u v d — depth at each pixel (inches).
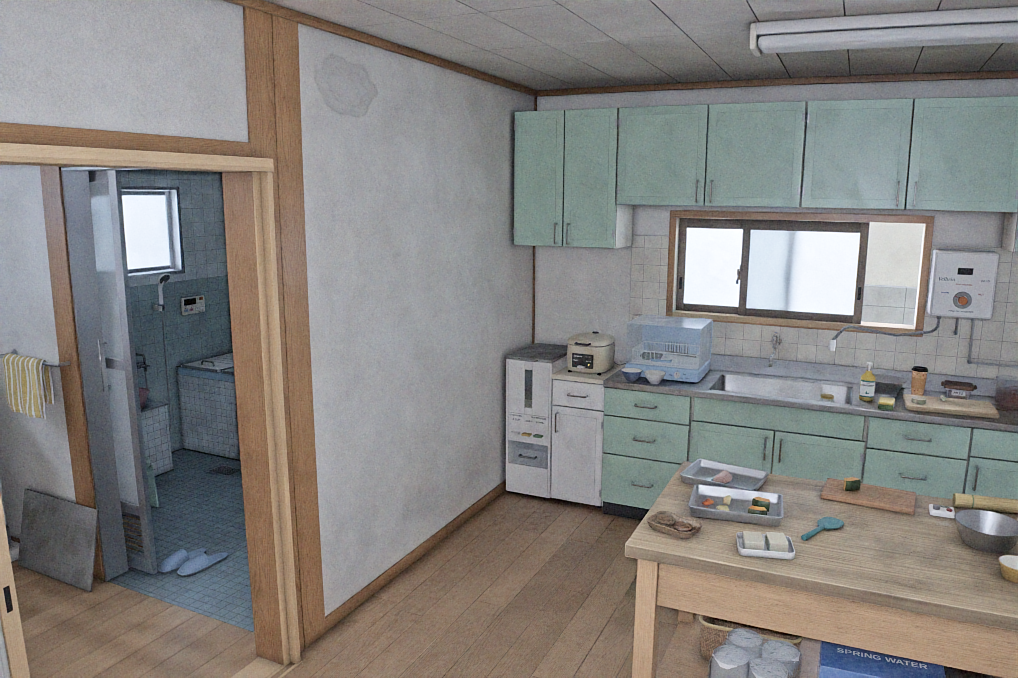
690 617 112.56
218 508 175.19
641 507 168.33
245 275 105.02
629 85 174.62
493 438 180.19
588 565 149.72
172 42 88.01
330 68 114.76
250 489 111.87
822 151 147.36
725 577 82.57
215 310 224.13
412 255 140.82
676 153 159.46
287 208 108.32
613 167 165.77
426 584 141.76
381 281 132.36
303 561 118.20
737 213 169.72
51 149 73.55
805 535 85.77
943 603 71.90
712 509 91.30
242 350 107.69
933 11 100.37
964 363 155.29
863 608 76.77
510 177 176.55
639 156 162.89
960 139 136.88
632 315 184.32
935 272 149.21
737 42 125.13
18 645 74.83
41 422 140.51
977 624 72.28
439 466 157.12
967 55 129.79
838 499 97.00
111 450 139.36
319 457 120.61
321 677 113.12
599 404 171.94
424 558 152.14
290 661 116.77
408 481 146.29
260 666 115.45
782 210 165.88
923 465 142.11
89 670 112.90
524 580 143.61
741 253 172.47
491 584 142.02
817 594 78.57
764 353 172.53
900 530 88.38
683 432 161.29
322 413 120.42
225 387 205.20
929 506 93.99
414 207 140.01
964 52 127.32
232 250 105.27
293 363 112.40
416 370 145.60
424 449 150.90
